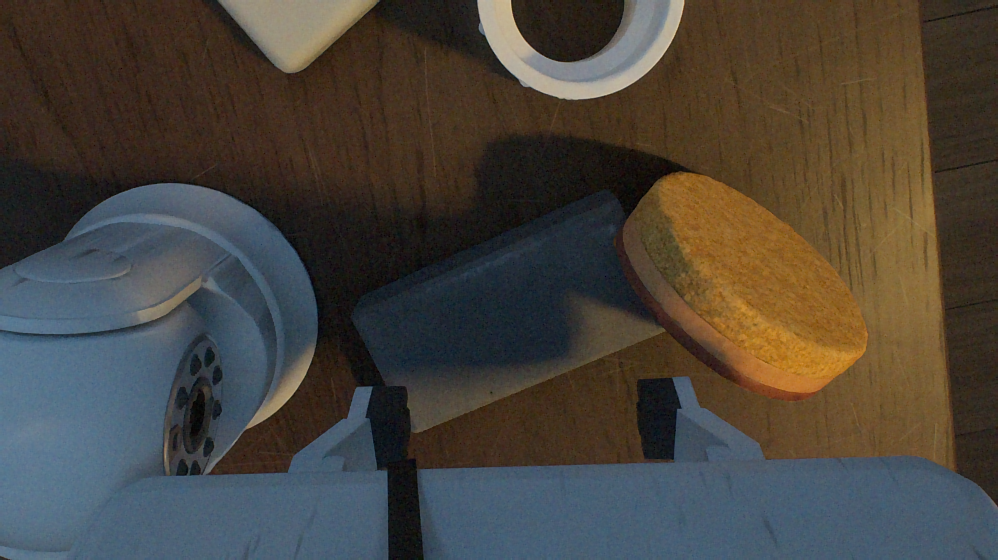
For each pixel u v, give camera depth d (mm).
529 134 291
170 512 185
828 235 299
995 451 1125
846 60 283
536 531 175
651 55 235
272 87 289
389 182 297
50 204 301
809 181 294
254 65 287
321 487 190
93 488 200
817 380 239
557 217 285
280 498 187
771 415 318
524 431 321
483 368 288
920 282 303
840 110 288
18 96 291
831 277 272
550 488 186
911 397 315
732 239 252
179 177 297
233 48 285
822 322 241
